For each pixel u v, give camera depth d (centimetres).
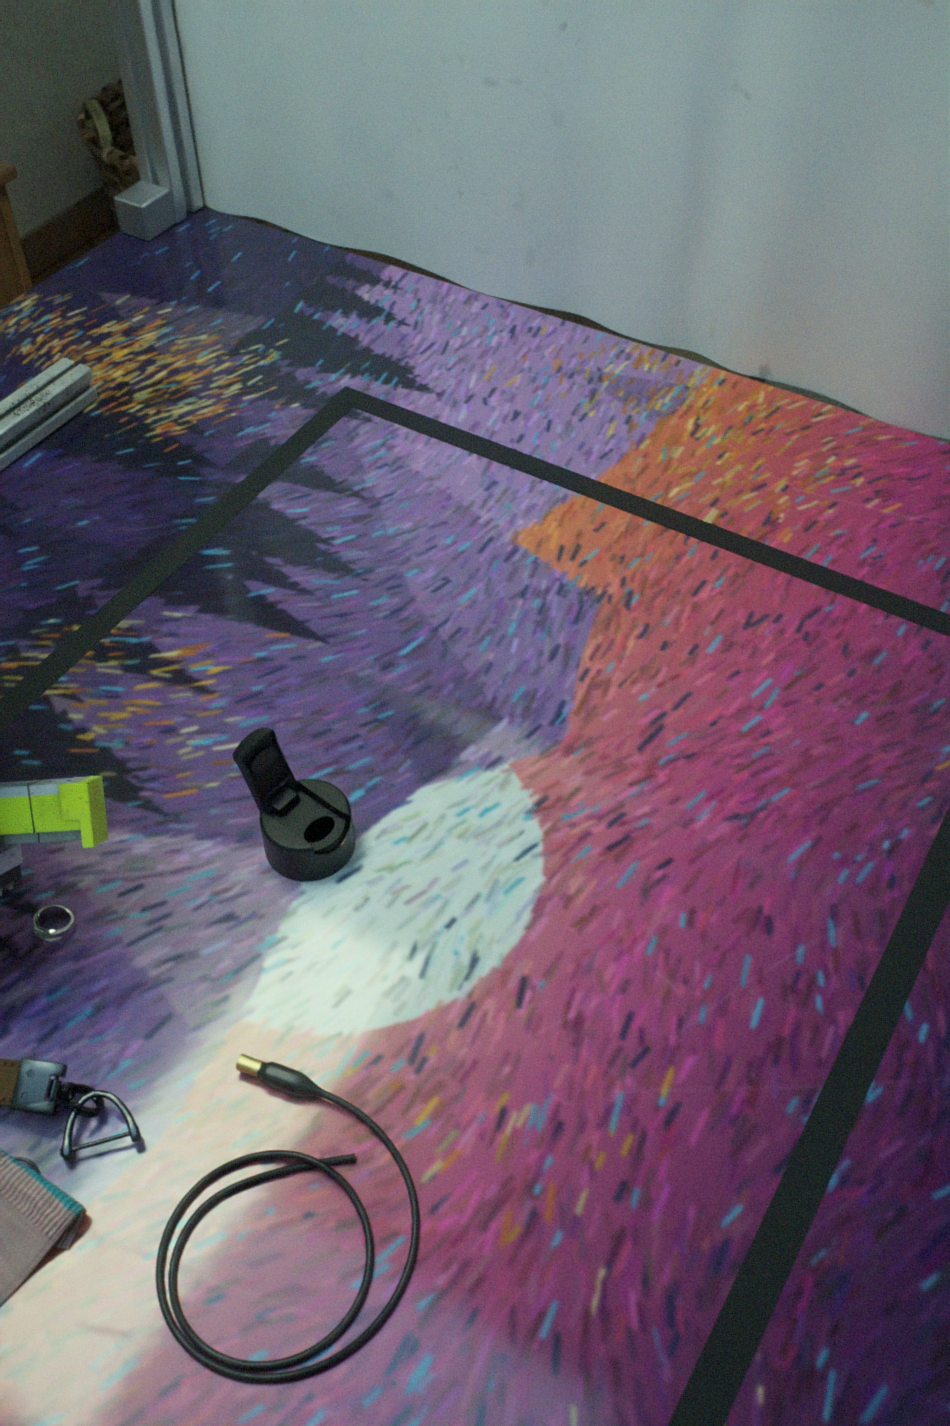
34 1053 68.0
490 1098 66.3
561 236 109.8
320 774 80.3
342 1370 57.7
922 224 92.4
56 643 88.0
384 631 88.5
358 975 71.0
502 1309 59.4
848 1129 65.0
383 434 103.1
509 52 100.4
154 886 74.9
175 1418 56.4
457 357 110.2
